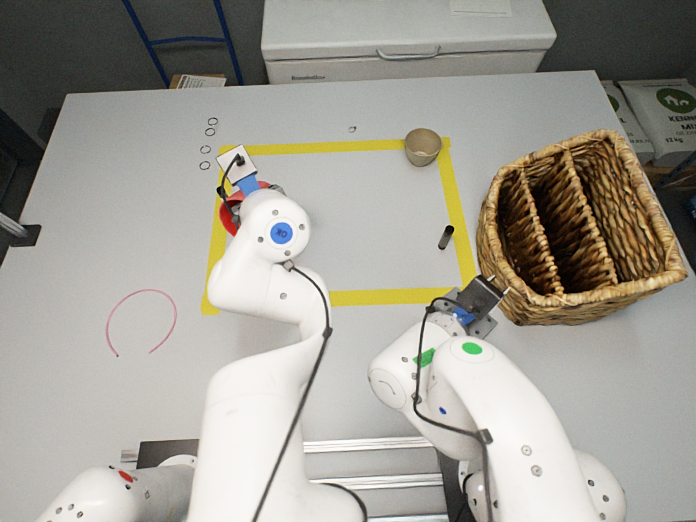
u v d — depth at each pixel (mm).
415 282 897
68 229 977
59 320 871
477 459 669
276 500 251
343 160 1060
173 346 841
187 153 1081
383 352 456
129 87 2089
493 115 1124
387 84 1189
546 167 859
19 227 935
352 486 701
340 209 990
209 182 1035
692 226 1774
